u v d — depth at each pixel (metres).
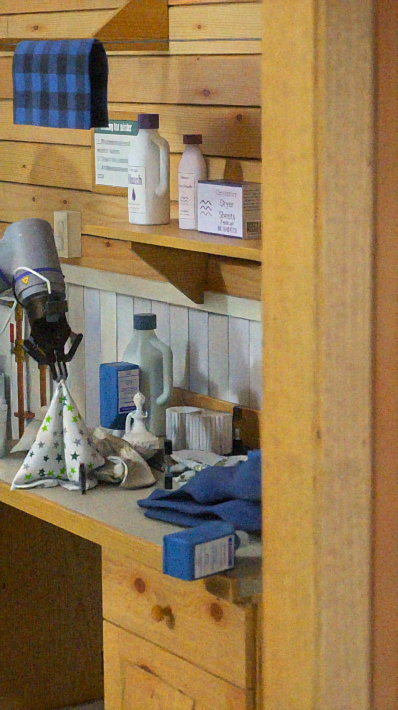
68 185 4.586
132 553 3.228
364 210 2.183
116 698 3.446
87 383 4.598
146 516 3.378
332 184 2.152
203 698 3.179
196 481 3.354
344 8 2.128
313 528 2.225
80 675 4.229
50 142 4.645
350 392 2.208
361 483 2.236
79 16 4.459
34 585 4.130
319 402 2.195
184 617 3.207
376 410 2.255
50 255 3.683
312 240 2.168
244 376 3.992
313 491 2.217
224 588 2.982
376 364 2.246
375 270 2.228
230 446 3.895
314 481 2.216
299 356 2.212
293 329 2.217
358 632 2.264
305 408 2.212
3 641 4.105
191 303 4.118
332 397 2.194
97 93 3.599
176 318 4.209
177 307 4.201
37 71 3.704
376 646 2.304
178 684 3.246
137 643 3.358
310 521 2.225
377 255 2.225
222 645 3.109
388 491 2.282
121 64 4.311
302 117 2.161
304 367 2.205
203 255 4.058
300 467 2.232
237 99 3.915
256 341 3.940
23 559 4.106
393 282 2.242
